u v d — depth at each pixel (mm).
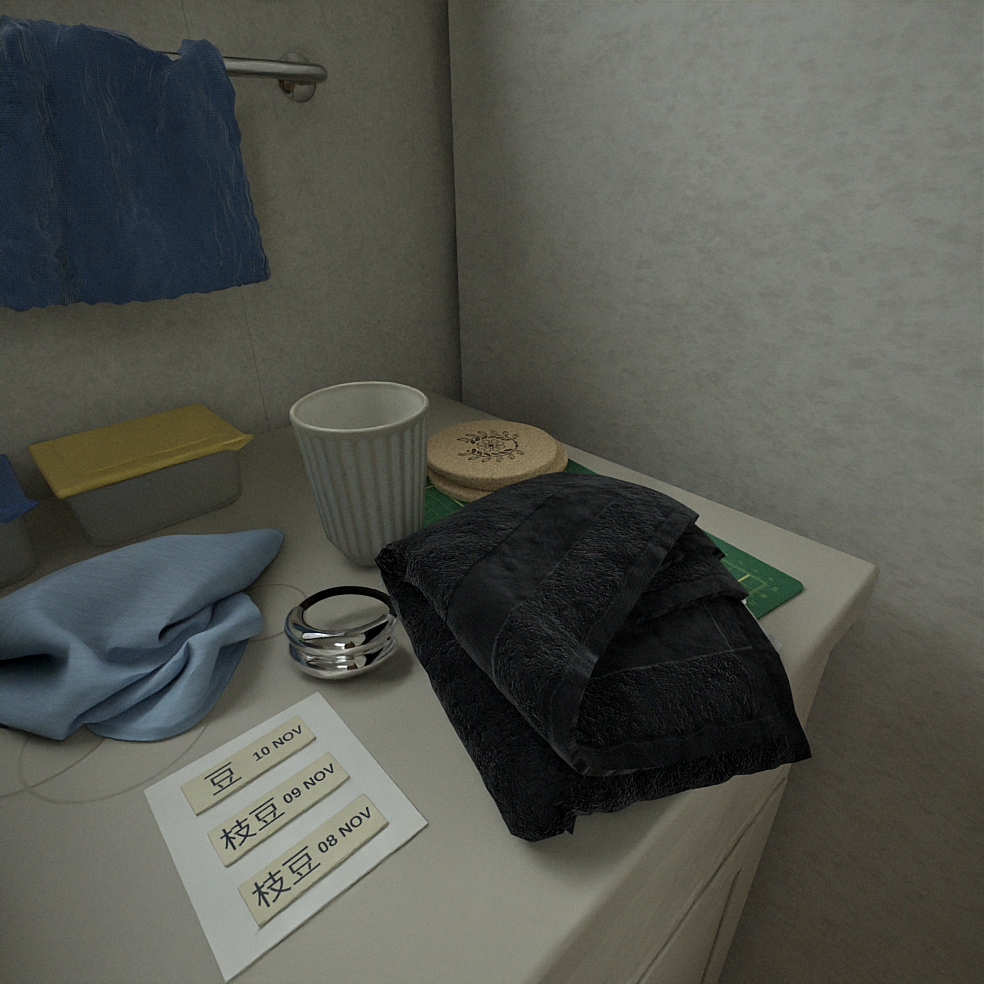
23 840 224
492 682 236
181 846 220
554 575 260
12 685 282
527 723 226
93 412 455
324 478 326
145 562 306
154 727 262
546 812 209
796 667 296
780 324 404
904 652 419
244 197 413
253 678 292
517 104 493
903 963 509
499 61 491
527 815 210
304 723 265
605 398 531
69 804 236
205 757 253
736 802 357
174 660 275
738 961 666
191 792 237
